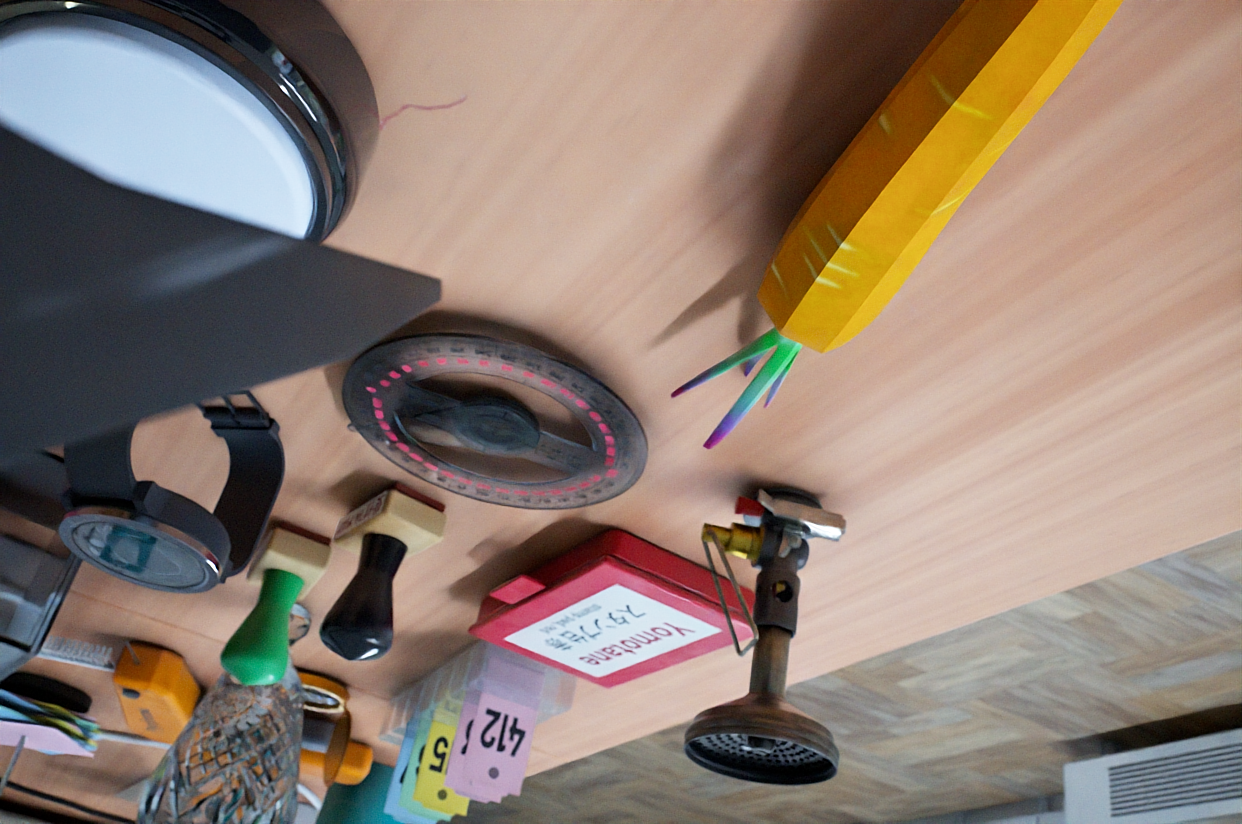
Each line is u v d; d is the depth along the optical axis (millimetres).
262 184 246
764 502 371
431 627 547
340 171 253
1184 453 328
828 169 261
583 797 4277
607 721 621
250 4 228
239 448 413
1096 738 2919
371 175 289
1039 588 411
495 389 362
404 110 268
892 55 232
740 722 328
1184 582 2182
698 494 396
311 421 400
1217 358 292
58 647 625
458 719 594
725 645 459
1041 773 3207
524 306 323
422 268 317
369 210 300
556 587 441
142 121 235
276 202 250
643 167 270
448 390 367
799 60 237
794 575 371
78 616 625
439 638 558
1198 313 279
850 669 2816
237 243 52
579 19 238
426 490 429
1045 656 2563
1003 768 3226
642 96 252
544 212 289
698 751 358
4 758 984
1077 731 2901
